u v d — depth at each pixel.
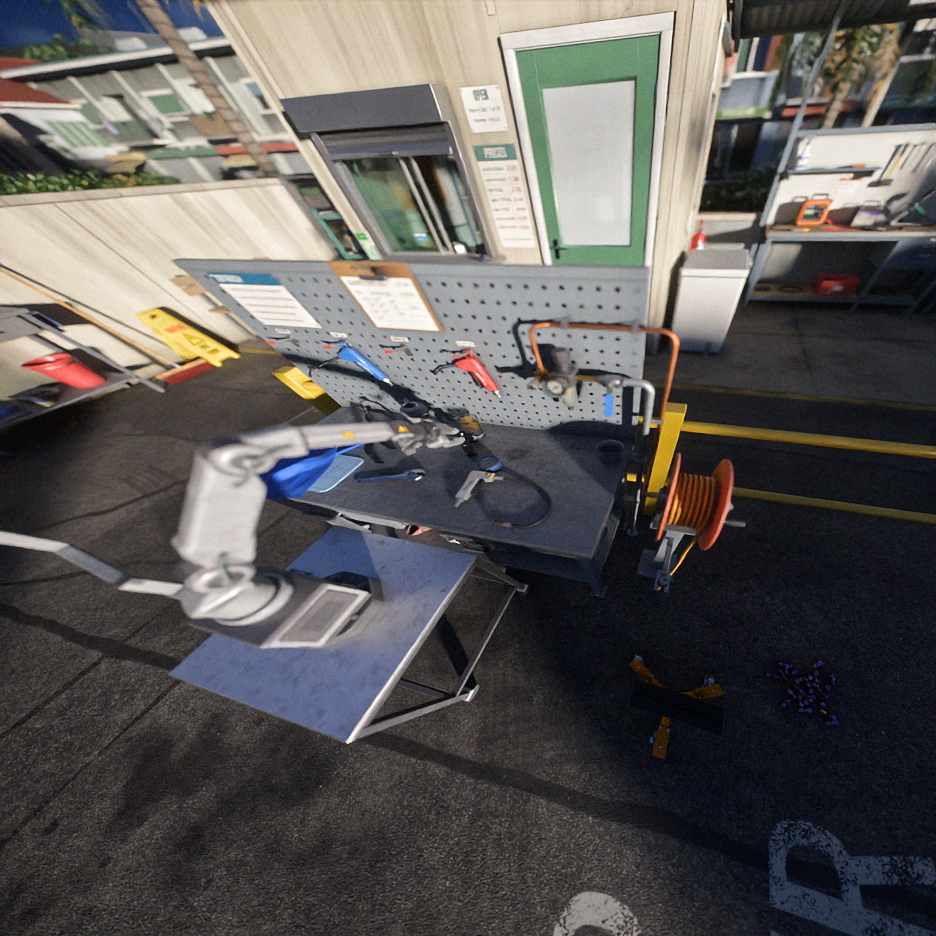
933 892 0.837
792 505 1.752
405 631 0.765
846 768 1.009
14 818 0.994
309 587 0.647
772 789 0.982
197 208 3.161
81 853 0.938
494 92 1.765
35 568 1.636
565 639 1.307
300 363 1.000
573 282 0.581
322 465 0.952
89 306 2.737
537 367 0.728
